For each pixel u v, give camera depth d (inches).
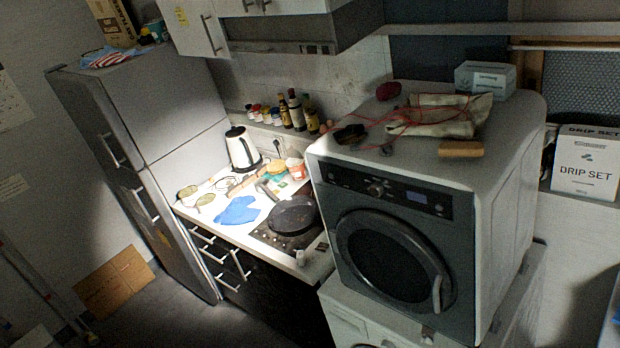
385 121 43.52
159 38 78.03
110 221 105.36
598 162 45.93
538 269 51.91
